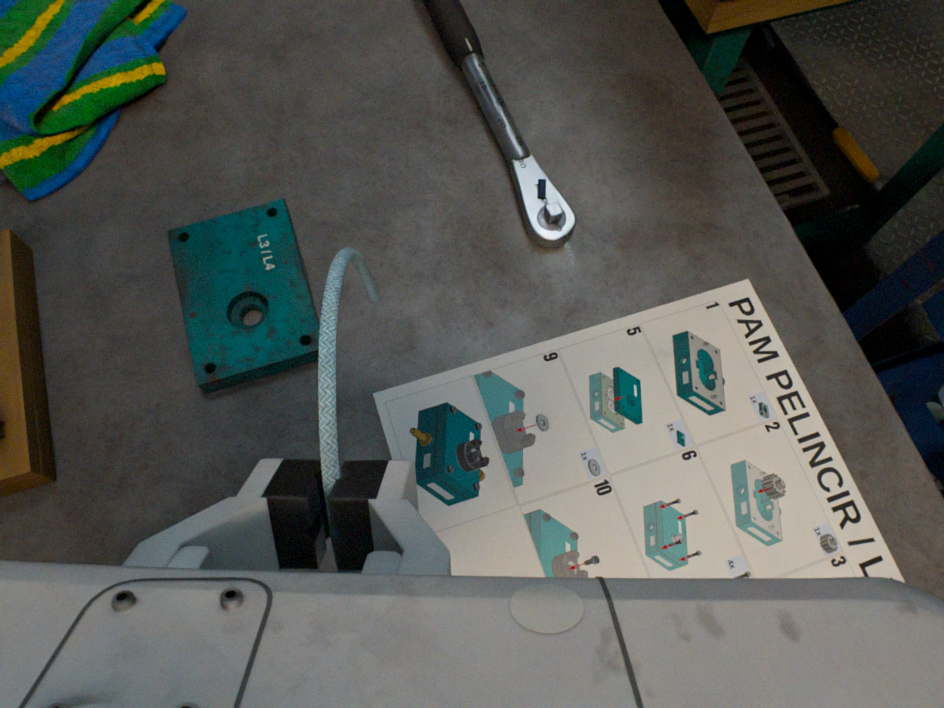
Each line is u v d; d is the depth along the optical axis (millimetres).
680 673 78
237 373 412
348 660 82
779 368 431
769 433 415
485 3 545
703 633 84
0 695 78
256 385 426
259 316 444
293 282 435
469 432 415
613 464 408
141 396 423
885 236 1463
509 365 431
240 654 83
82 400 422
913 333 1379
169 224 469
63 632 87
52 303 447
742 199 478
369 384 427
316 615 89
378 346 436
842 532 393
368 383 427
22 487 395
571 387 426
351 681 79
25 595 94
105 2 503
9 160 462
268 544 134
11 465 378
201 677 80
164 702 77
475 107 506
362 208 474
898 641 80
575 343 437
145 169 486
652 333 439
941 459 955
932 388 1174
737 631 84
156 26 524
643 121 502
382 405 421
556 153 491
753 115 1324
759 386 426
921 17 1706
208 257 441
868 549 390
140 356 433
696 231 468
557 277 455
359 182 482
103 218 471
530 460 409
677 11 1416
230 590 92
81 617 90
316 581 96
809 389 426
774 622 85
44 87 453
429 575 98
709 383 427
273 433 415
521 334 439
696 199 477
